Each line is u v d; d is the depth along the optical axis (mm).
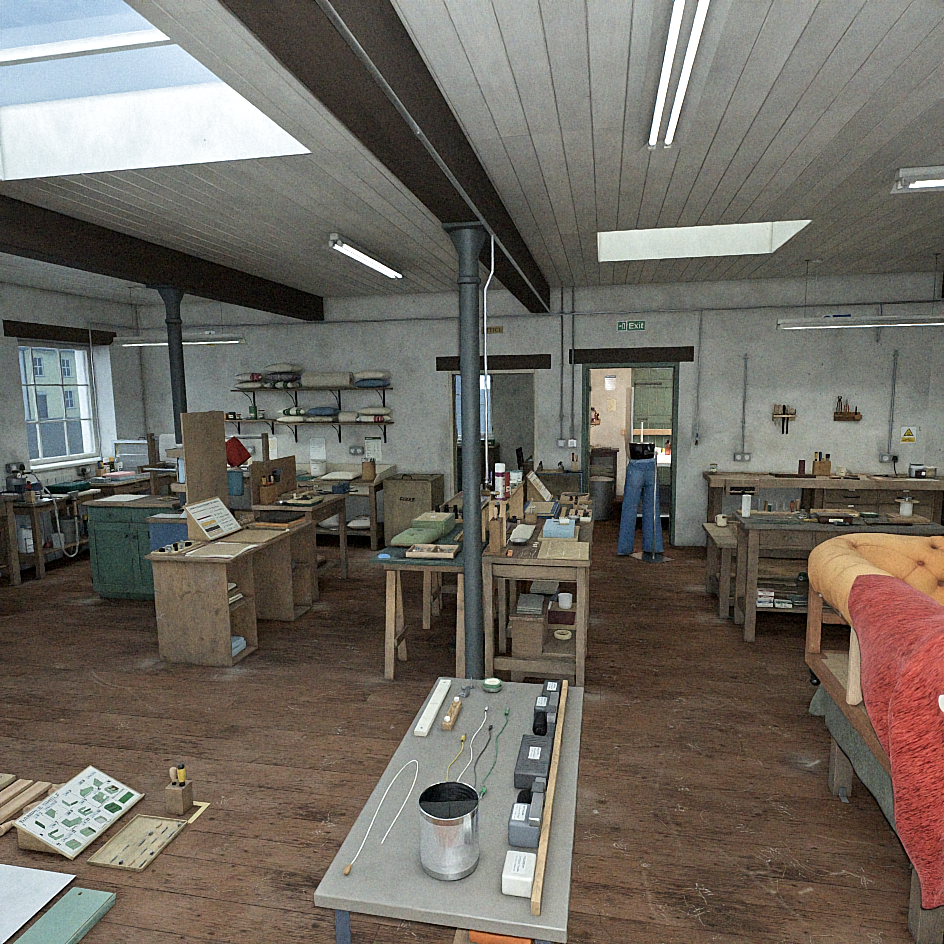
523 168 3441
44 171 3485
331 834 2733
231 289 6085
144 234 4763
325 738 3489
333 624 5194
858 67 2392
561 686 2727
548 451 7769
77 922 2254
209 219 4370
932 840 1801
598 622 5161
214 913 2326
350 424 7886
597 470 10042
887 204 4226
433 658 4511
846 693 2687
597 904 2344
